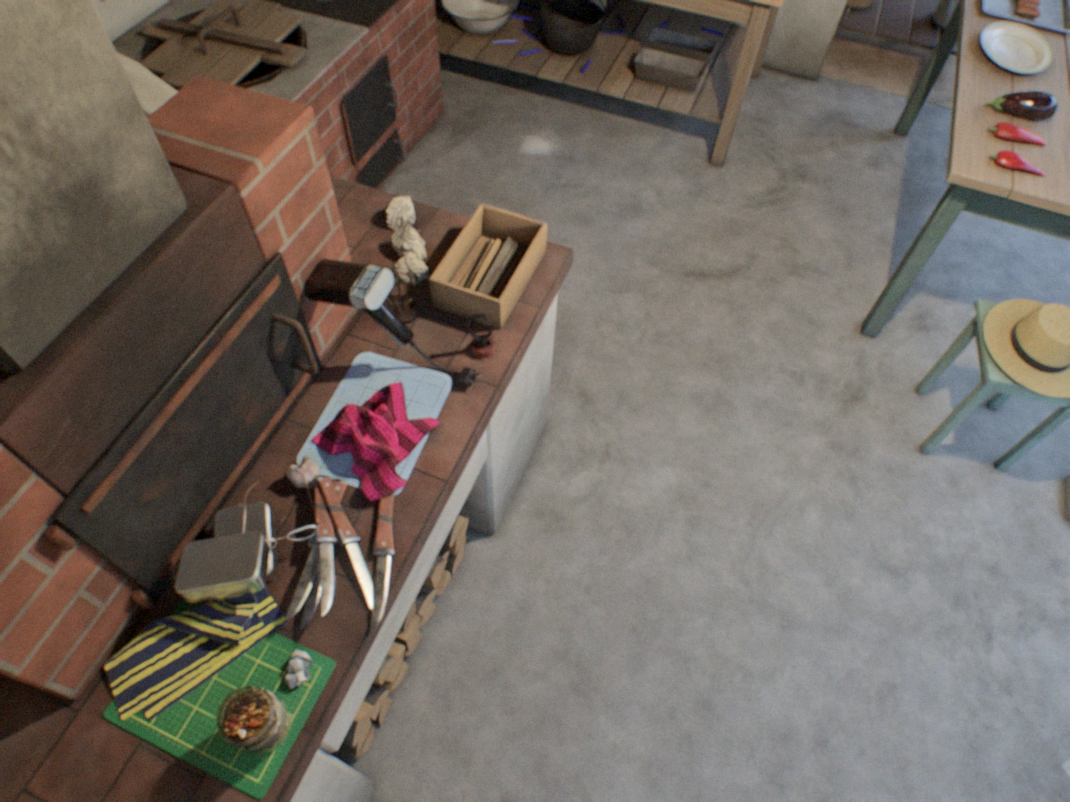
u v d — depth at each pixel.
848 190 3.085
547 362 1.997
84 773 1.040
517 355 1.516
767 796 1.750
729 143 3.052
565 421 2.363
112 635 1.124
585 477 2.246
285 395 1.366
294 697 1.109
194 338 1.078
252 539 1.157
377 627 1.204
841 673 1.924
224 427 1.210
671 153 3.192
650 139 3.247
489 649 1.936
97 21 0.772
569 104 3.384
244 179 1.064
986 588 2.072
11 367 0.824
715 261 2.810
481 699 1.862
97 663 1.111
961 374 2.525
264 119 1.139
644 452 2.304
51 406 0.866
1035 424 2.411
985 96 2.201
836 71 3.627
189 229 0.994
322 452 1.360
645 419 2.377
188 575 1.119
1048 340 1.905
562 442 2.317
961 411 2.117
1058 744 1.831
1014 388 1.957
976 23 2.464
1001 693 1.903
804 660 1.942
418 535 1.273
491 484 1.846
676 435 2.344
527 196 2.997
